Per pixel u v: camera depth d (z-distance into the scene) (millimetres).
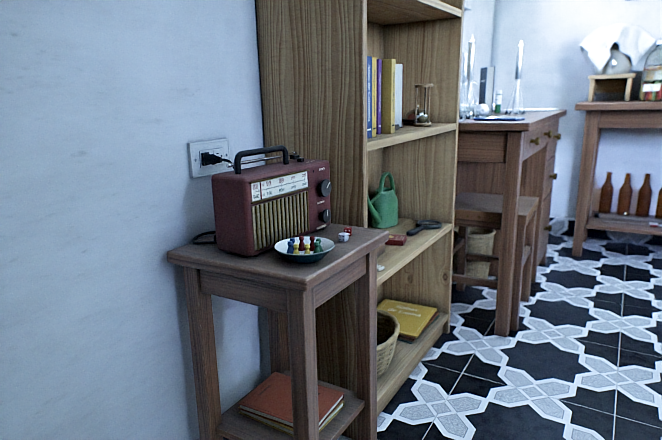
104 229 863
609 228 2490
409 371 1548
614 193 2799
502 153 1644
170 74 947
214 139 1065
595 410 1378
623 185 2768
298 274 810
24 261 755
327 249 884
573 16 2707
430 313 1745
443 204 1706
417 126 1508
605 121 2401
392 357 1509
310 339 860
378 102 1262
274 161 1200
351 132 1073
